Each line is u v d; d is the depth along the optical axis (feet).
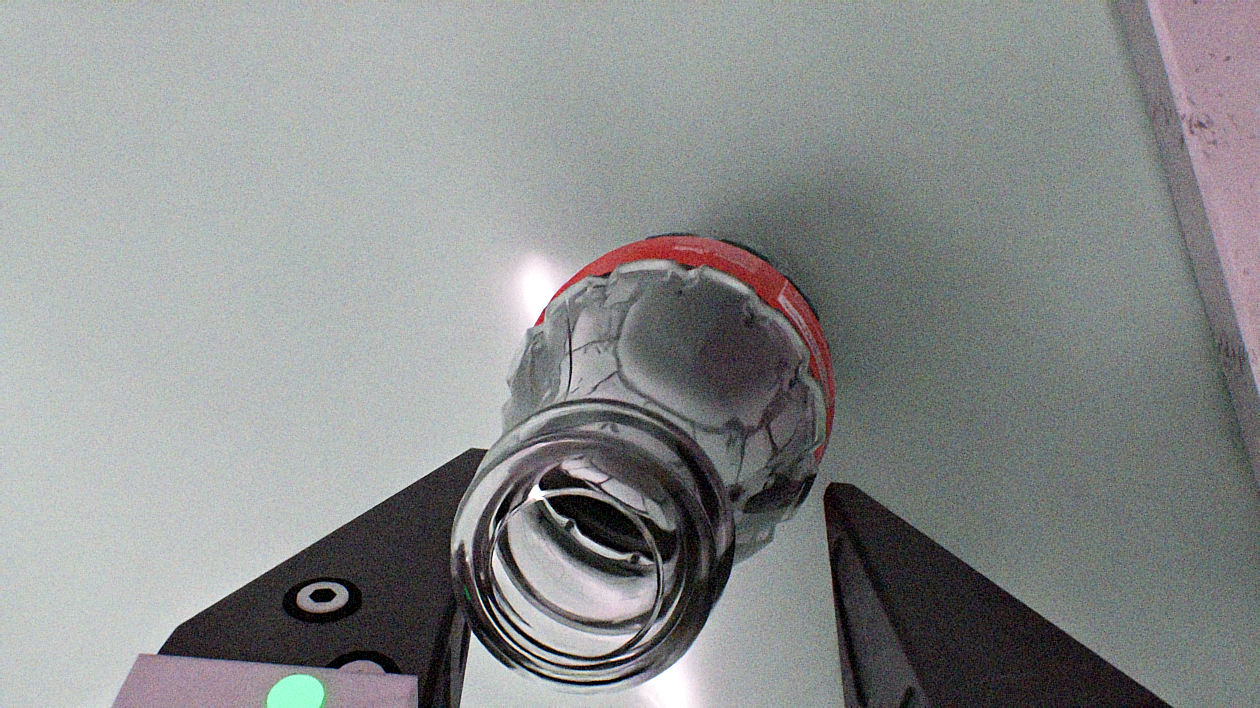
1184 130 0.703
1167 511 0.789
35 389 0.925
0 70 0.892
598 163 0.823
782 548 0.839
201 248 0.884
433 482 0.439
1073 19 0.756
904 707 0.356
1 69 0.892
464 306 0.855
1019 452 0.801
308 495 0.898
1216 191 0.701
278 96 0.857
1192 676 0.802
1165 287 0.770
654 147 0.814
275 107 0.858
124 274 0.898
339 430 0.886
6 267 0.915
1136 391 0.782
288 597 0.340
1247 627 0.791
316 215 0.865
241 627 0.323
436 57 0.832
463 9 0.824
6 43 0.888
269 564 0.912
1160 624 0.801
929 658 0.347
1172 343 0.774
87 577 0.941
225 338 0.891
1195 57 0.693
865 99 0.785
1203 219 0.716
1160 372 0.778
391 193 0.852
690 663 0.863
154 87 0.872
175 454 0.912
